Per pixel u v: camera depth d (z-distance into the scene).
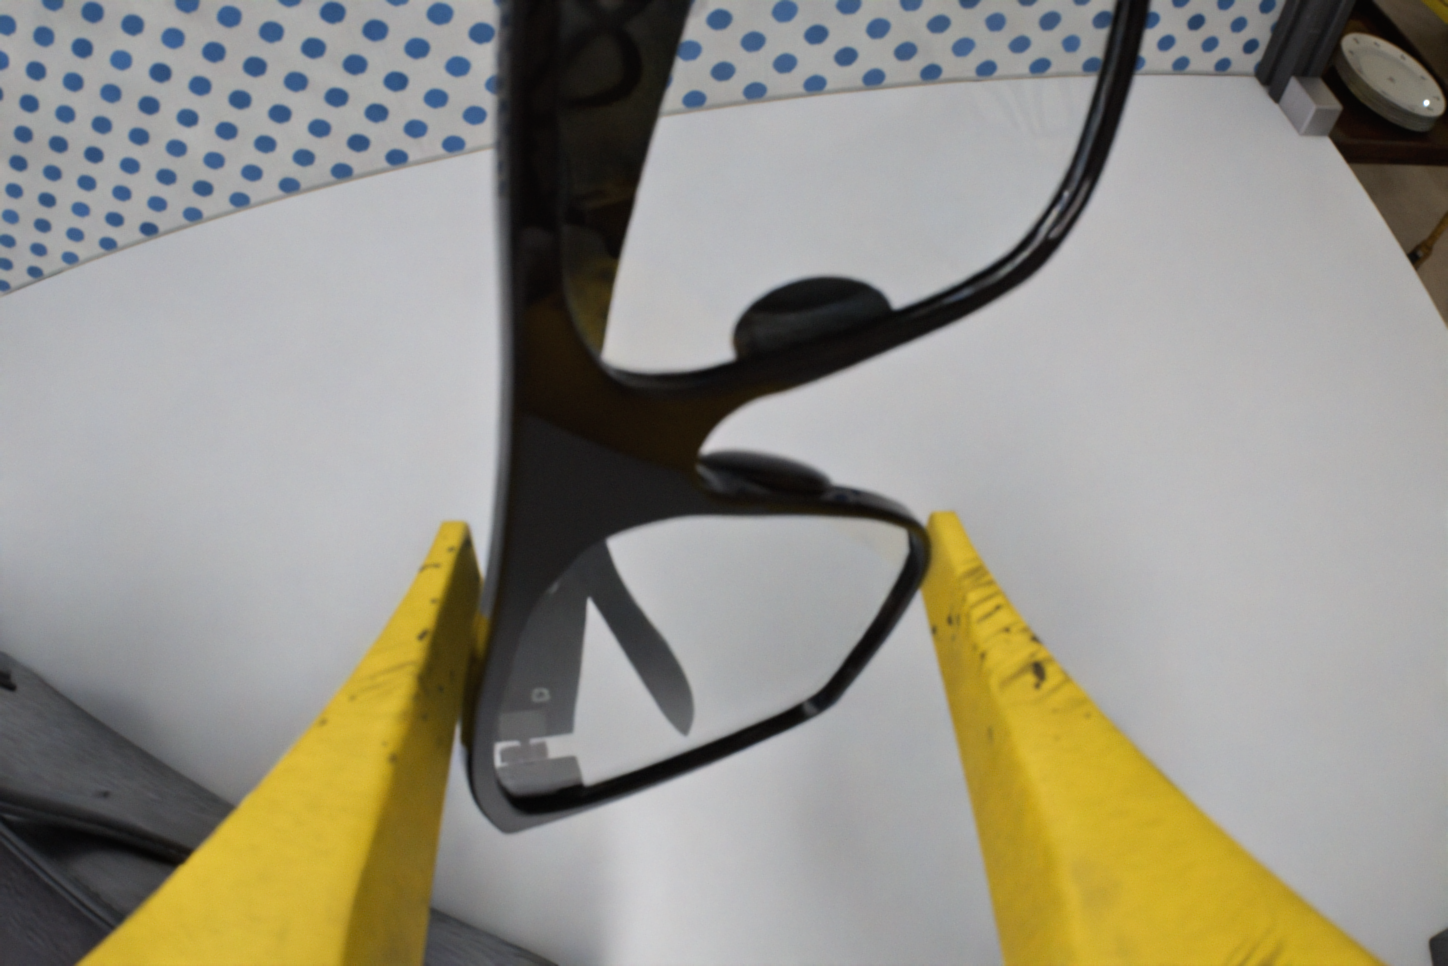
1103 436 0.359
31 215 0.412
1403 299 0.384
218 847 0.068
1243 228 0.408
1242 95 0.457
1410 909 0.255
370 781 0.076
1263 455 0.350
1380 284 0.389
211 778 0.316
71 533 0.372
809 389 0.378
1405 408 0.355
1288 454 0.349
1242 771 0.292
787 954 0.279
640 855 0.298
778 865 0.294
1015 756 0.080
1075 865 0.068
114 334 0.428
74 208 0.420
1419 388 0.359
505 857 0.300
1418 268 1.255
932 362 0.381
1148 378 0.370
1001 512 0.347
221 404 0.398
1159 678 0.312
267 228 0.451
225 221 0.458
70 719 0.263
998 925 0.082
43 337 0.435
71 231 0.434
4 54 0.313
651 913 0.289
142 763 0.266
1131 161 0.431
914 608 0.332
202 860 0.066
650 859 0.297
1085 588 0.330
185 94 0.379
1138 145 0.437
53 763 0.181
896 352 0.384
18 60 0.320
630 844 0.300
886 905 0.285
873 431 0.367
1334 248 0.400
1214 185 0.422
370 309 0.416
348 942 0.063
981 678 0.091
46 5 0.301
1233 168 0.428
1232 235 0.406
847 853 0.294
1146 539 0.337
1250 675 0.308
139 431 0.396
